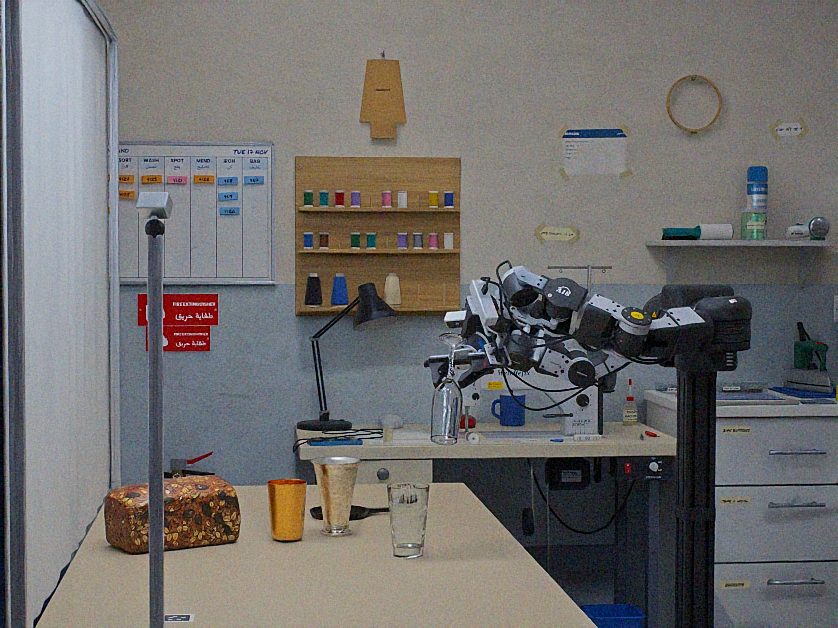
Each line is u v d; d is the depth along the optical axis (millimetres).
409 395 4920
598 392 4573
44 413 2511
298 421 4886
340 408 4899
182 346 4834
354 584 2638
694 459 3028
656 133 4967
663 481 4775
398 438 4496
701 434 3020
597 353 3199
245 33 4816
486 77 4901
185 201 4807
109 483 3683
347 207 4810
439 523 3224
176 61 4797
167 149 4794
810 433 4500
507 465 4964
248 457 4875
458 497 3561
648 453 4405
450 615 2417
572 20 4922
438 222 4891
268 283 4842
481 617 2404
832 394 4720
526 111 4920
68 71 2867
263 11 4819
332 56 4847
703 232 4808
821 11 5007
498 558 2862
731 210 5004
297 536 3013
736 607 4500
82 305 3049
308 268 4855
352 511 3357
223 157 4813
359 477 4328
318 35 4840
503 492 4966
